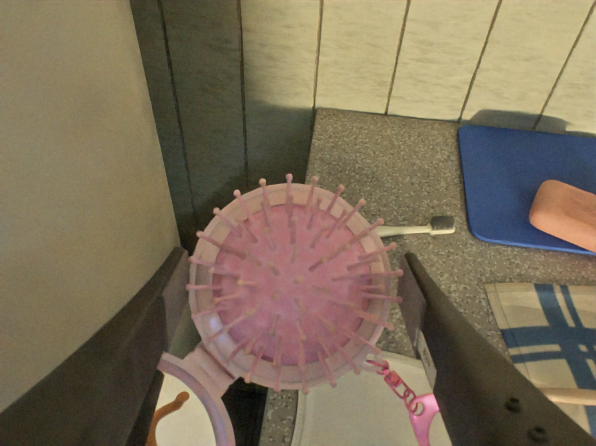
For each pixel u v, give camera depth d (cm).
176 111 66.9
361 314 14.6
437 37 54.5
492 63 55.8
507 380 9.9
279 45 57.7
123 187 30.9
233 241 15.8
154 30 58.4
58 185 24.6
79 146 25.4
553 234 48.5
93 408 9.1
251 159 71.3
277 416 37.7
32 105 21.6
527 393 9.5
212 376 15.5
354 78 59.5
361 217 17.1
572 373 40.5
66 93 23.4
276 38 57.1
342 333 15.5
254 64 60.0
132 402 10.9
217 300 13.9
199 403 16.2
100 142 27.2
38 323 27.0
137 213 33.6
